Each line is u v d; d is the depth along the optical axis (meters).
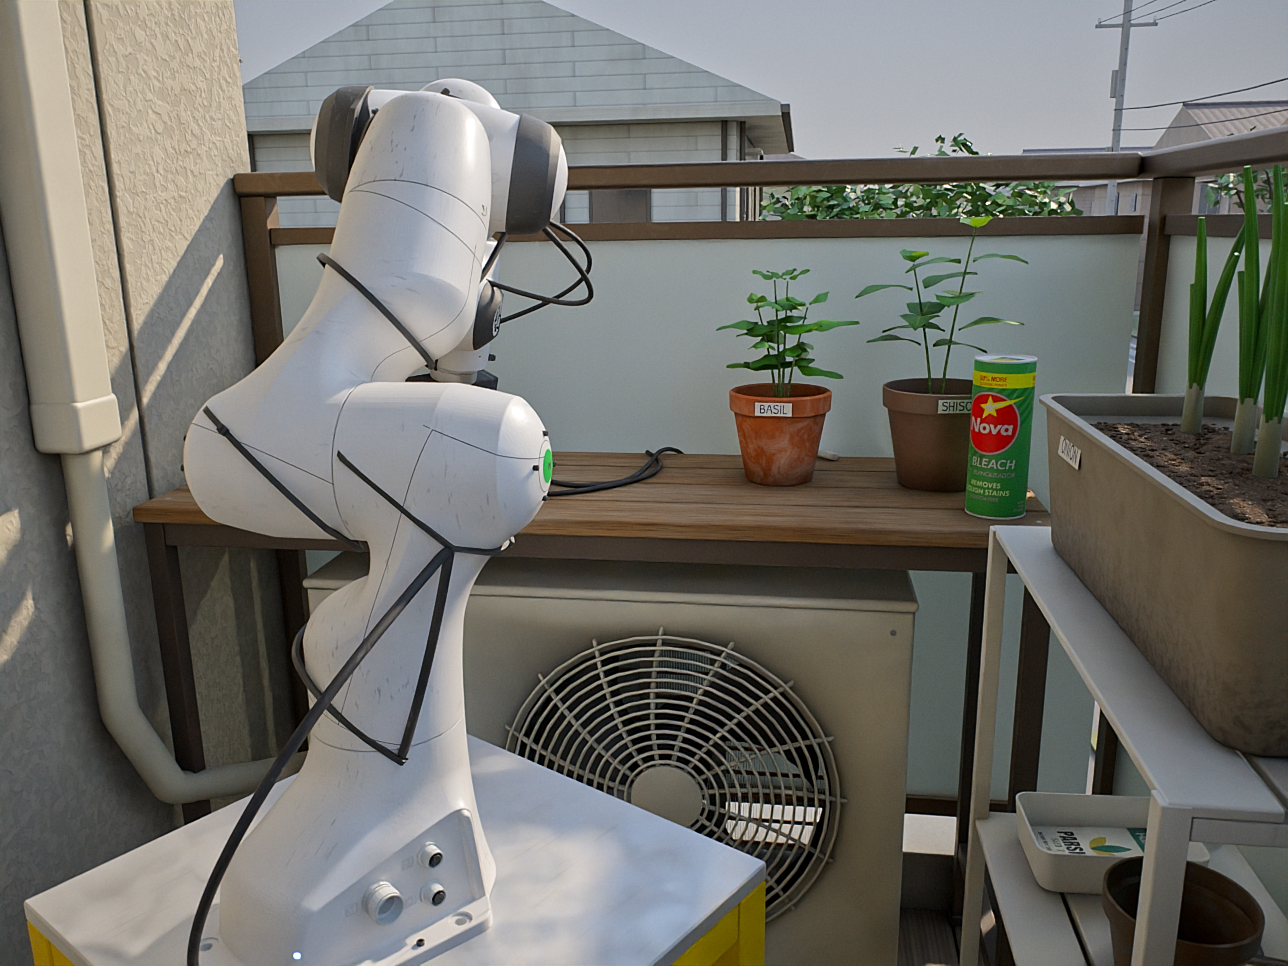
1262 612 0.538
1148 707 0.627
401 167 0.741
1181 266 1.287
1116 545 0.734
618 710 1.284
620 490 1.312
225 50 1.509
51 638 1.181
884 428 1.504
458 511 0.663
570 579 1.301
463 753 0.764
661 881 0.794
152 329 1.353
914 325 1.237
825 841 1.300
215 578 1.514
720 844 0.840
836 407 1.507
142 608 1.345
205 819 0.886
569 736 1.304
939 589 1.549
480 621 1.297
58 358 1.115
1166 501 0.626
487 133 0.863
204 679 1.491
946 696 1.588
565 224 1.491
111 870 0.817
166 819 1.407
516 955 0.716
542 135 0.878
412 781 0.722
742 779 1.673
